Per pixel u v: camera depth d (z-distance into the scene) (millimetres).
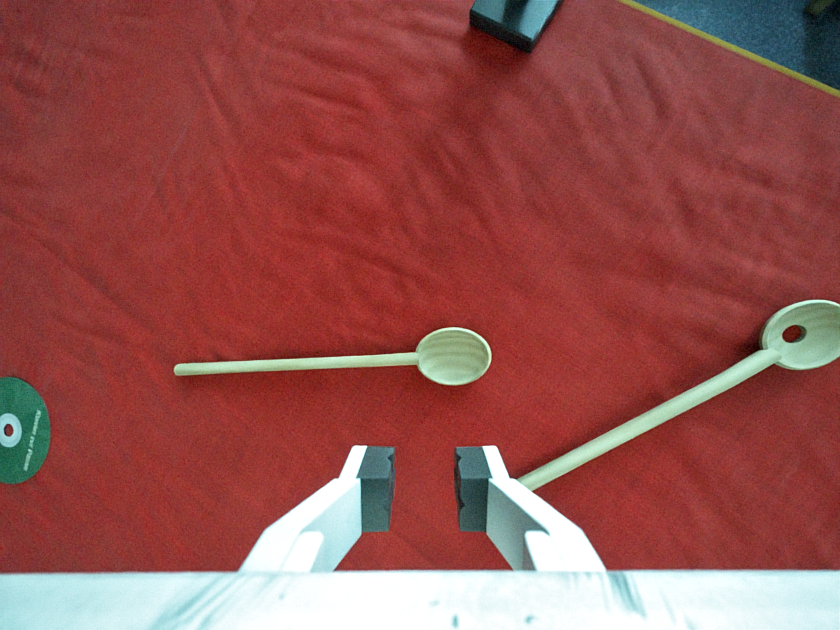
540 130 214
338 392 239
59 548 284
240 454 253
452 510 223
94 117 282
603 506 205
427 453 226
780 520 188
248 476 251
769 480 189
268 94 251
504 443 217
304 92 246
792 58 888
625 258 204
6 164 300
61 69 289
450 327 224
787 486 188
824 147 186
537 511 64
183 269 264
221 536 255
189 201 263
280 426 247
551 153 213
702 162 197
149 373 269
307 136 245
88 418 280
